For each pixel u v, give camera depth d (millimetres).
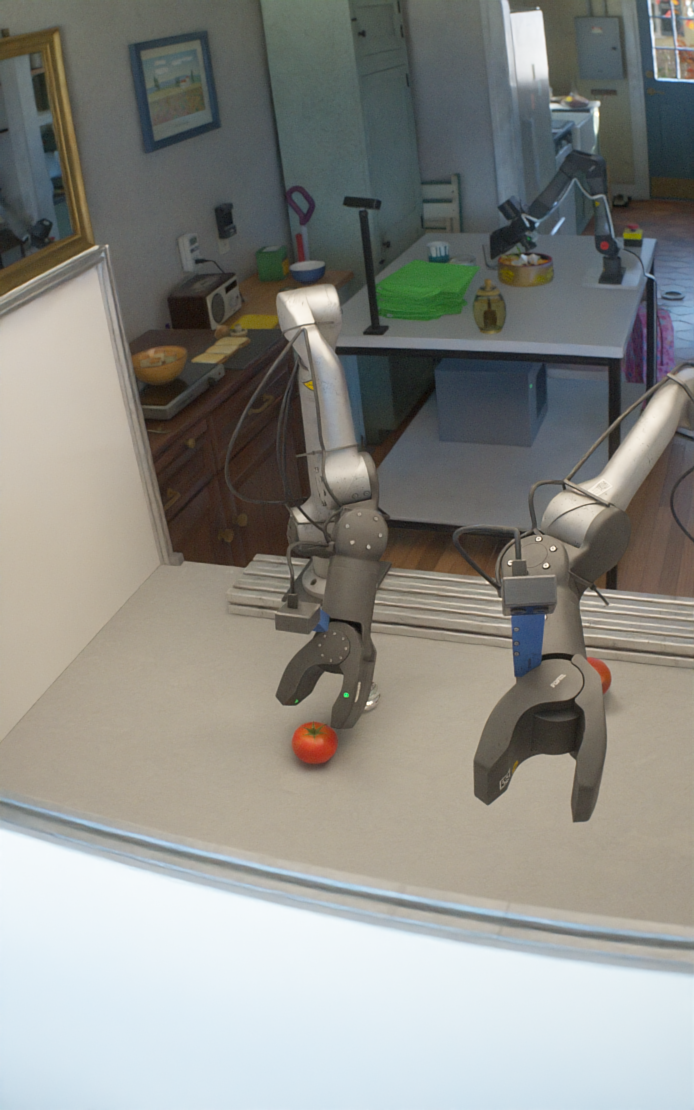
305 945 409
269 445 2800
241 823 1221
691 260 6212
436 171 4352
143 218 2986
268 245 3771
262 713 1401
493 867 1113
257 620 1599
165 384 2470
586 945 362
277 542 2909
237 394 2594
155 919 442
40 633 1473
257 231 3677
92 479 1564
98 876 439
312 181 3717
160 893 427
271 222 3771
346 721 1259
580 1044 385
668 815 1140
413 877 1116
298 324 1263
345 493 1291
